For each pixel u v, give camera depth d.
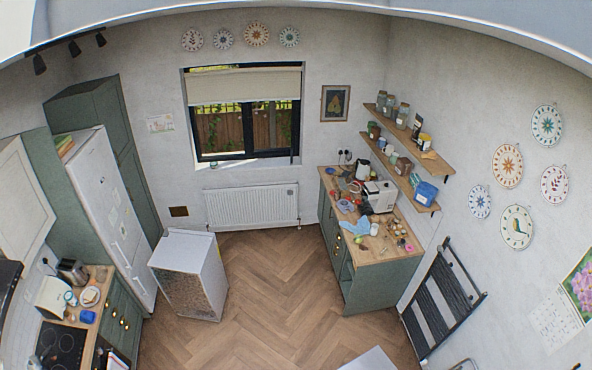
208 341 2.283
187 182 3.006
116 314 1.761
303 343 2.338
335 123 2.891
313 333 2.427
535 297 1.016
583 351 0.583
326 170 3.074
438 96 1.828
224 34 2.166
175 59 2.212
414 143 2.021
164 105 2.445
